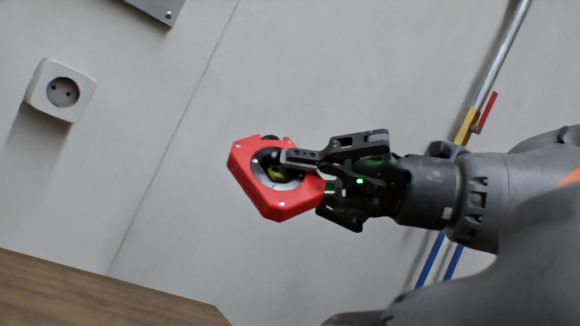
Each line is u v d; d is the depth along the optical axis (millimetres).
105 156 790
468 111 1069
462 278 321
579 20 1222
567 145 598
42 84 687
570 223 266
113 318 687
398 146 1050
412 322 308
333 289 1050
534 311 249
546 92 1222
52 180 763
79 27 737
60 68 692
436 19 1027
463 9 1053
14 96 717
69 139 762
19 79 716
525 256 273
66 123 755
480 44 1094
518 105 1187
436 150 1039
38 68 709
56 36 726
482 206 549
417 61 1027
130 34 770
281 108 911
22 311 596
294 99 919
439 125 1089
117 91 779
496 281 281
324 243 1016
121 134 794
